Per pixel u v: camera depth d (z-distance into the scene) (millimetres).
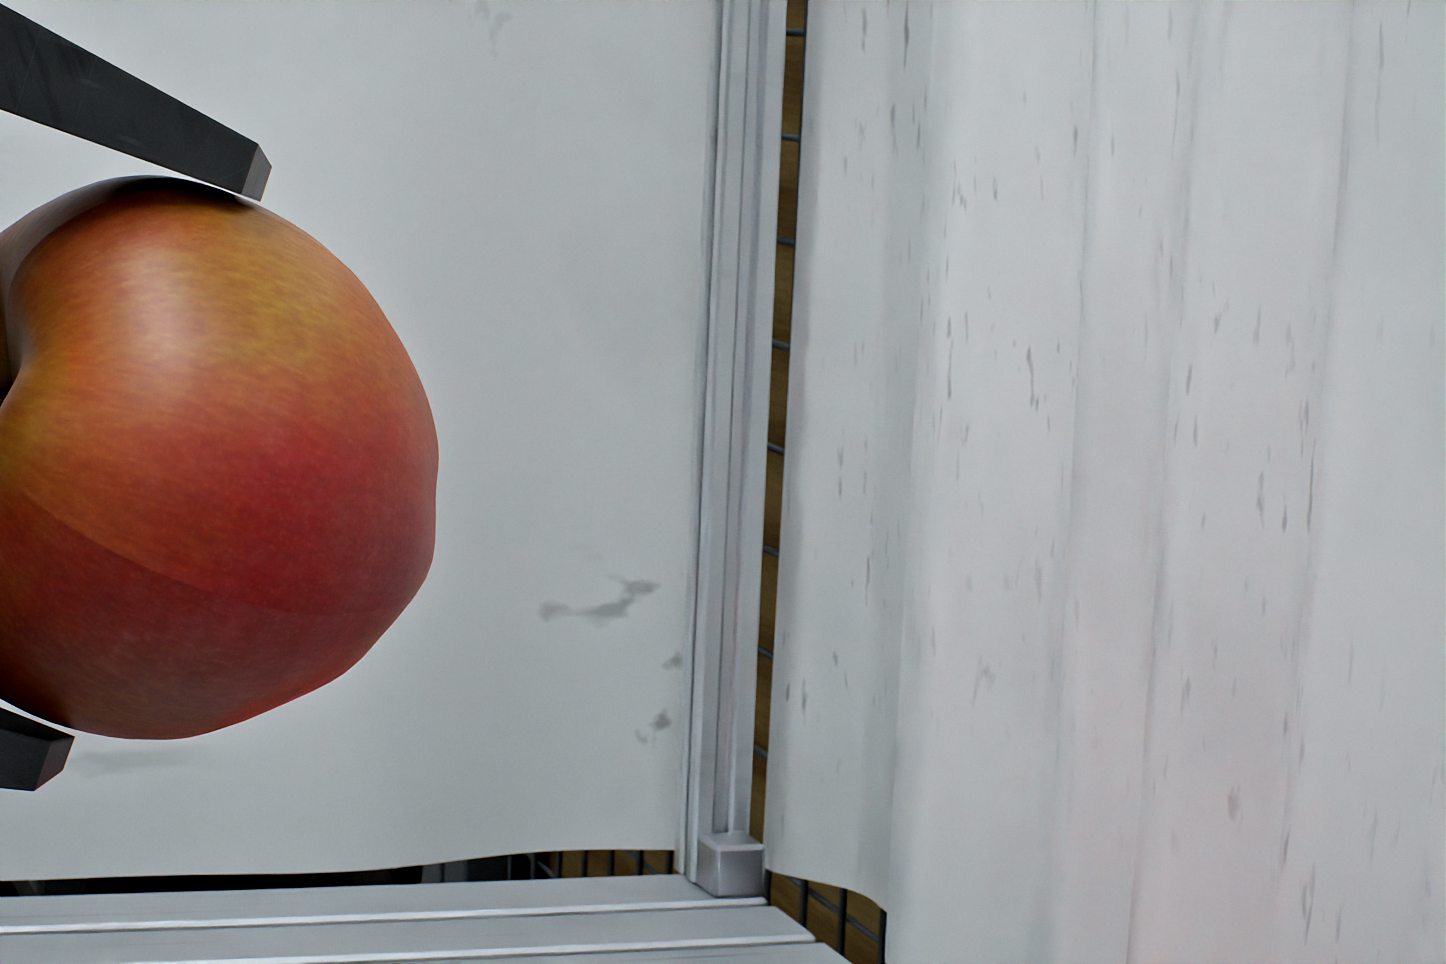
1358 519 787
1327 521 797
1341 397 792
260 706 420
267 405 399
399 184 1128
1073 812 949
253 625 403
